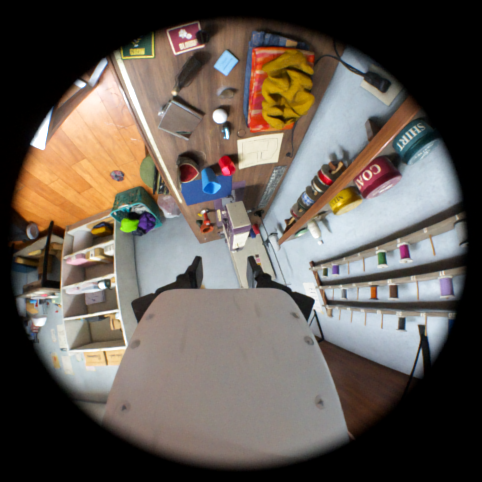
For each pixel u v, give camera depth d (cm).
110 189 116.0
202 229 100.6
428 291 21.0
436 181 15.8
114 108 57.7
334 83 27.8
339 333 59.6
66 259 116.5
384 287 34.8
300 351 5.1
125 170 105.5
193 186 62.0
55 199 88.7
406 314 24.2
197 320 6.6
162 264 160.3
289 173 72.1
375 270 37.7
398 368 26.9
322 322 73.9
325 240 60.2
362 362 40.9
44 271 87.3
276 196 94.5
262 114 30.8
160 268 158.6
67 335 88.3
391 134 15.3
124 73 16.4
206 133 39.8
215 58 19.9
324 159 46.8
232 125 39.5
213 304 7.9
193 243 171.5
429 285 20.7
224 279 160.6
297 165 63.5
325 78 26.6
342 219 47.8
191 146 42.8
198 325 6.3
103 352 93.1
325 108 36.0
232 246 87.7
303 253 81.0
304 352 5.0
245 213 66.5
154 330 5.8
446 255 16.5
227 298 8.6
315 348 5.3
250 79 24.2
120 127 71.0
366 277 41.8
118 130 72.1
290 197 78.6
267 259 138.1
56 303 100.4
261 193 84.6
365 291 42.8
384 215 31.3
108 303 134.9
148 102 25.0
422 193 19.7
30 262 110.7
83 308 123.1
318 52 19.4
